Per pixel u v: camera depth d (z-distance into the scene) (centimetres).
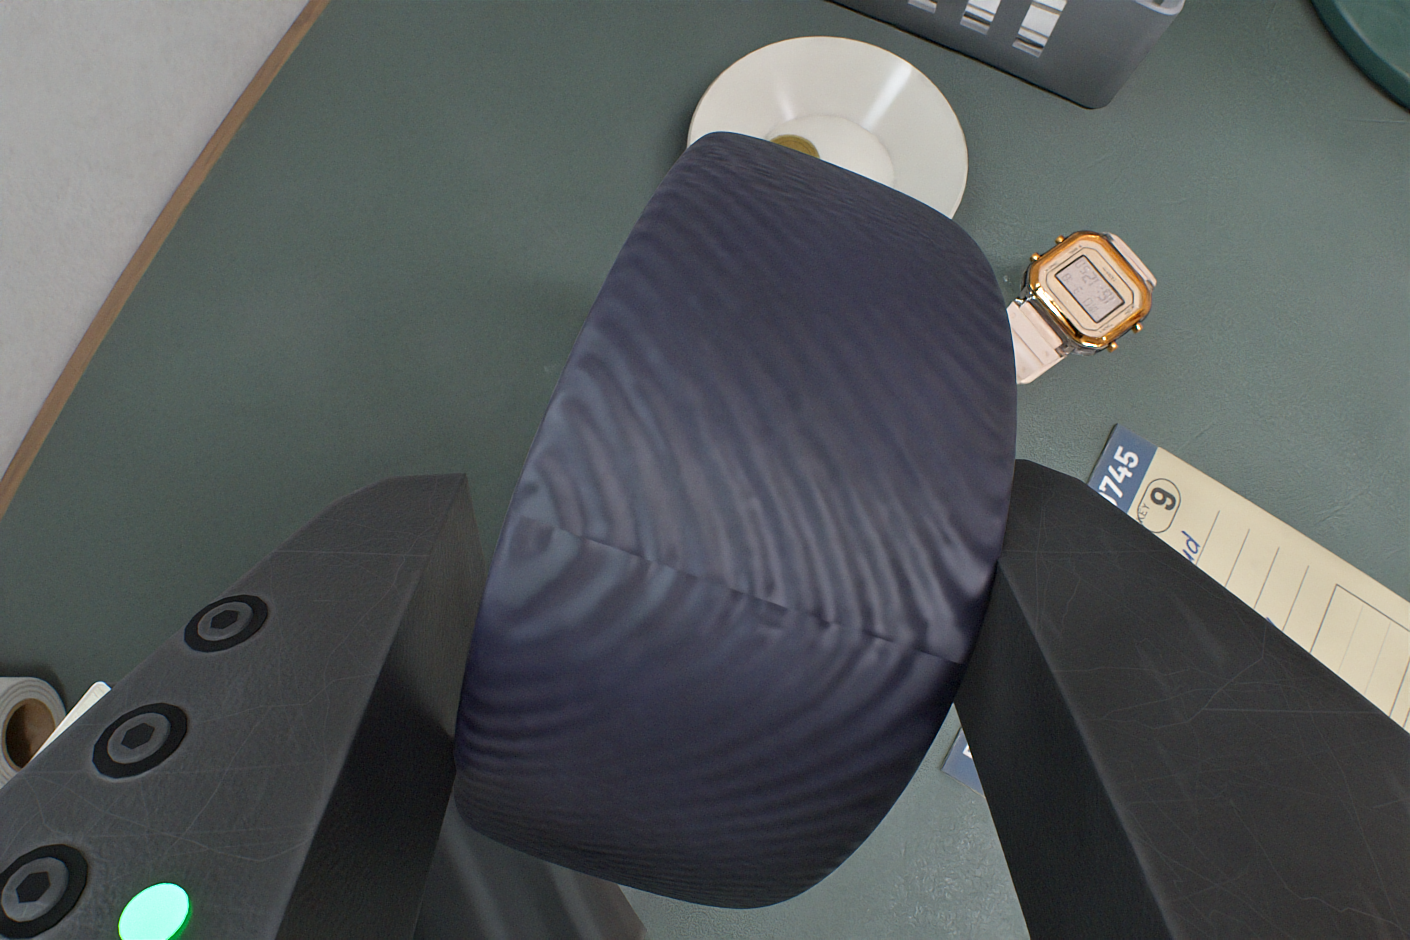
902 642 8.0
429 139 33.9
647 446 7.8
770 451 8.0
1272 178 33.2
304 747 6.5
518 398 31.2
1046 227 32.7
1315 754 6.1
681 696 8.1
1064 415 30.8
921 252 9.8
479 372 31.4
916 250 9.8
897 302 9.0
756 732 8.2
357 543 8.8
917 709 8.2
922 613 8.0
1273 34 35.1
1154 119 33.9
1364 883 5.1
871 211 10.2
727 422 8.0
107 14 27.6
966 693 9.4
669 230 8.8
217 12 32.4
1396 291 32.0
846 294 8.9
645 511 7.8
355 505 9.5
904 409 8.4
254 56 35.5
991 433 8.6
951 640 8.1
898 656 8.0
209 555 29.8
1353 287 32.0
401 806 7.5
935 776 27.8
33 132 26.9
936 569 8.1
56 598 29.5
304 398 31.3
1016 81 34.3
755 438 8.0
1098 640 7.3
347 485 30.4
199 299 32.3
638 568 7.8
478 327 31.9
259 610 7.9
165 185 34.0
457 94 34.4
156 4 29.4
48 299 30.7
